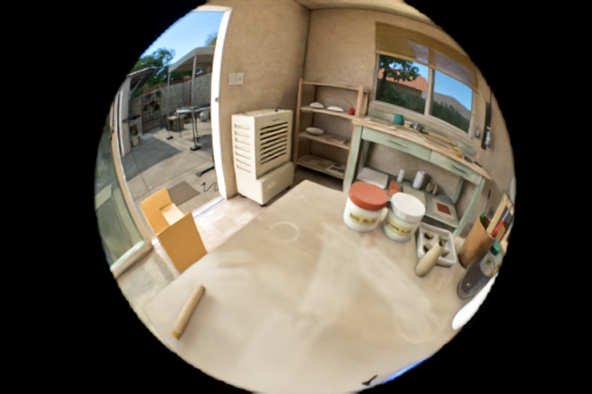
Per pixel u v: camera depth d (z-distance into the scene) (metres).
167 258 1.035
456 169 1.105
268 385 0.092
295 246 0.323
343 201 0.458
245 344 0.152
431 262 0.234
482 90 0.871
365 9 1.177
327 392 0.083
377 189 0.373
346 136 2.234
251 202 1.808
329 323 0.197
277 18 1.236
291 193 0.470
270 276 0.262
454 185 1.667
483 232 0.204
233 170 1.747
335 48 1.730
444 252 0.281
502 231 0.956
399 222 0.322
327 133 2.351
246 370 0.111
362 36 1.473
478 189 1.004
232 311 0.196
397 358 0.122
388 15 1.086
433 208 1.474
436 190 1.696
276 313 0.206
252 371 0.112
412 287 0.240
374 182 1.755
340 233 0.360
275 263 0.286
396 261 0.296
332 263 0.294
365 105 1.879
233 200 1.805
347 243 0.337
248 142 1.454
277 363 0.133
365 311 0.212
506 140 0.847
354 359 0.138
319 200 0.454
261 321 0.191
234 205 1.737
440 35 0.839
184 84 6.128
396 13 0.982
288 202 0.436
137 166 2.317
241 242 0.315
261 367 0.122
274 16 1.186
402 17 0.996
